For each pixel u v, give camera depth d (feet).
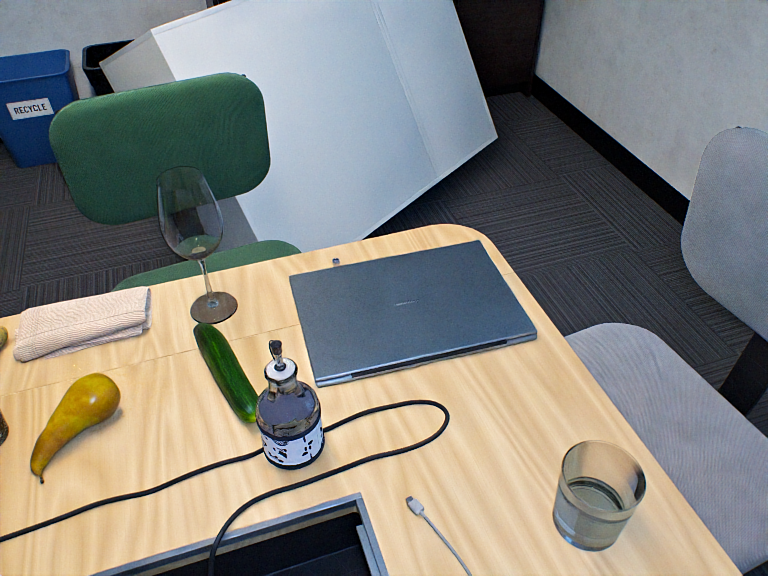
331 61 6.354
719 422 3.391
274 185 5.929
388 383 2.800
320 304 3.096
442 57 7.450
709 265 3.498
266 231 5.880
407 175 7.097
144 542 2.279
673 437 3.311
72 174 4.312
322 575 2.627
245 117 4.545
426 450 2.545
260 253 5.016
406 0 7.040
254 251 5.048
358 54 6.588
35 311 3.052
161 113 4.250
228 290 3.263
